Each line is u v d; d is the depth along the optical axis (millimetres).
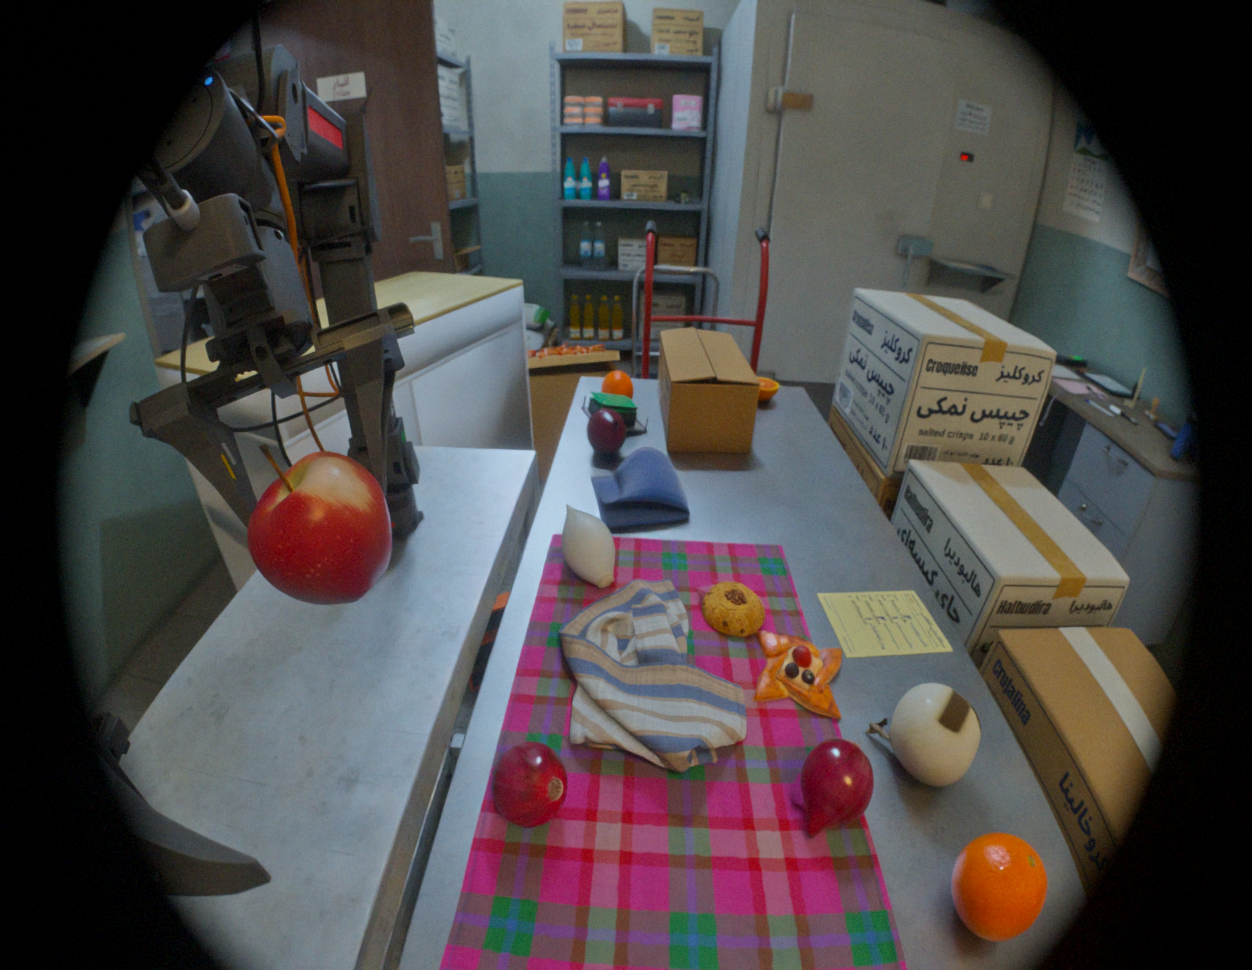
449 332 1720
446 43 3108
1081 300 2158
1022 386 879
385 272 2369
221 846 121
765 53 2214
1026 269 2557
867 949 352
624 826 433
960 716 428
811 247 2572
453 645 544
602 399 1043
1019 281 2622
